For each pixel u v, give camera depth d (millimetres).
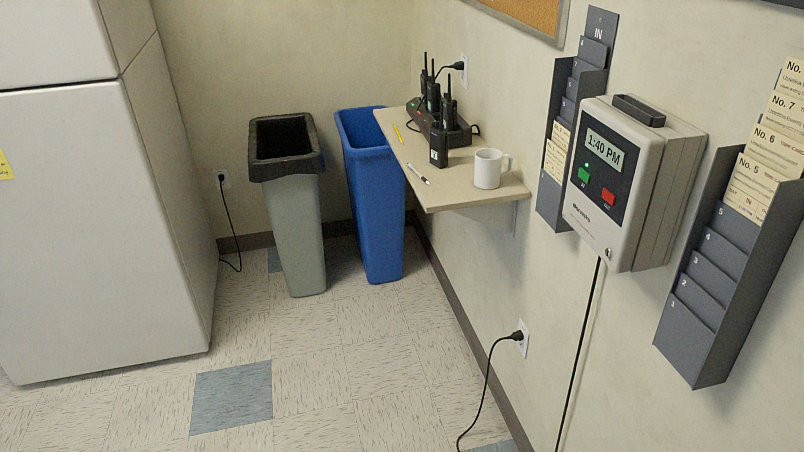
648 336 991
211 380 2089
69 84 1521
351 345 2231
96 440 1866
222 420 1927
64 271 1814
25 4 1372
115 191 1705
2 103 1485
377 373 2097
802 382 675
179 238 1969
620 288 1059
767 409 738
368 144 2620
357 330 2307
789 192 607
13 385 2089
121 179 1688
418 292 2514
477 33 1612
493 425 1878
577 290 1238
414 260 2732
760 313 726
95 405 1997
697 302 769
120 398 2023
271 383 2068
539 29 1200
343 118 2519
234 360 2176
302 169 2074
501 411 1925
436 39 2044
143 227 1797
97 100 1543
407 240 2890
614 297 1086
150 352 2095
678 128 785
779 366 707
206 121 2430
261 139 2446
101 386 2075
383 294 2508
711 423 856
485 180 1399
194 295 2075
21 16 1384
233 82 2365
